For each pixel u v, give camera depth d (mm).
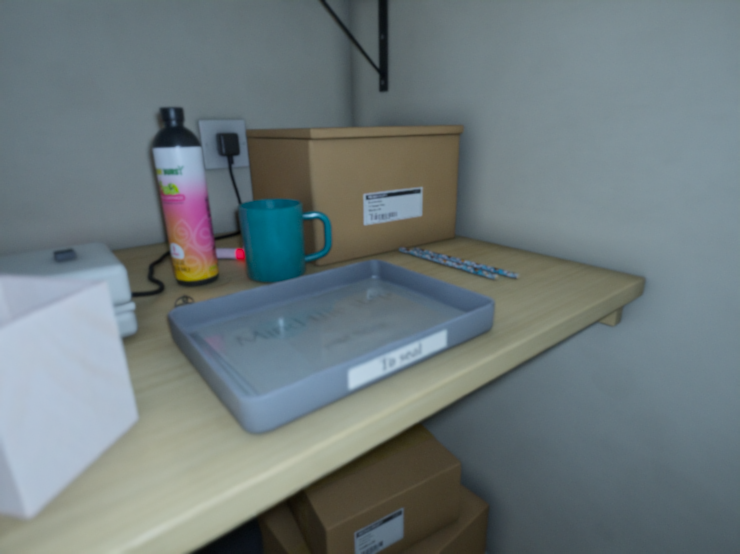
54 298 269
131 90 685
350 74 916
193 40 721
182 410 304
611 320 570
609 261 578
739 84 440
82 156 667
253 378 320
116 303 389
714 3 442
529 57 604
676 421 555
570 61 563
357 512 661
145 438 277
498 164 679
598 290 504
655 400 570
